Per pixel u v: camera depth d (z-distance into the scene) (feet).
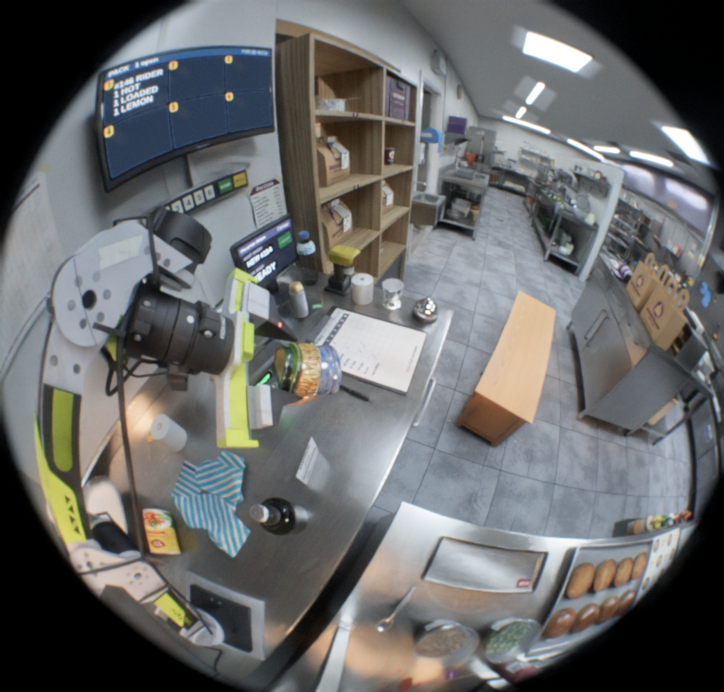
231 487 1.280
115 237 0.256
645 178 5.540
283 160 2.350
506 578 0.837
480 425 4.194
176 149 0.994
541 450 4.063
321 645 0.532
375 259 5.156
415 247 9.948
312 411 1.811
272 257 2.433
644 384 2.666
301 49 1.188
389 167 4.644
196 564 0.821
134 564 0.190
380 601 0.836
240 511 1.213
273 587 0.849
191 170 1.365
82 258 0.190
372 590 0.898
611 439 3.814
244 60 0.881
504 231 12.331
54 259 0.508
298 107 1.783
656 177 4.311
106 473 1.040
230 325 0.639
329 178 3.086
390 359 2.155
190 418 1.663
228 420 0.570
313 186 2.477
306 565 1.006
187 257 0.490
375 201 4.223
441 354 5.988
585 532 2.414
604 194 6.165
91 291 0.256
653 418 2.925
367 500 1.354
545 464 3.822
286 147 2.207
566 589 0.551
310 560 1.035
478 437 4.453
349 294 2.809
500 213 15.043
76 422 0.189
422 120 7.252
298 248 2.545
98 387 1.118
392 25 2.022
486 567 0.938
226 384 0.612
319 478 1.452
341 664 0.276
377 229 4.633
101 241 0.225
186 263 0.473
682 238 4.635
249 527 1.142
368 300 2.660
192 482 1.279
